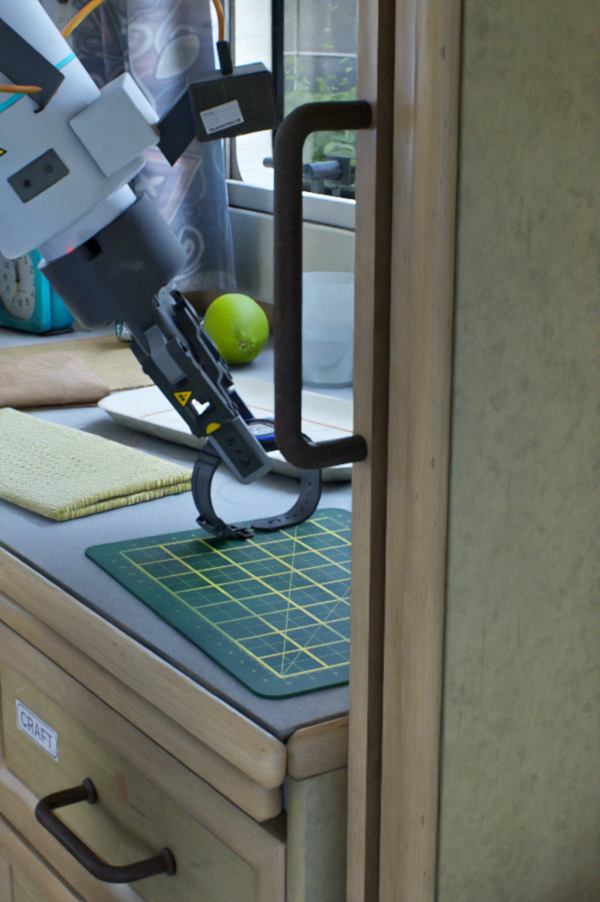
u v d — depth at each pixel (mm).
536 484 598
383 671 649
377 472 623
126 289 872
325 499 1027
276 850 729
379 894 664
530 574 608
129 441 1165
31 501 997
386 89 582
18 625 923
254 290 1534
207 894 815
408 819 610
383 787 648
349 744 666
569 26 555
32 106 829
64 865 957
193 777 791
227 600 844
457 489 577
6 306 1575
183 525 975
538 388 587
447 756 606
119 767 885
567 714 639
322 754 697
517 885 647
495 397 577
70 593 871
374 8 574
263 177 1591
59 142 836
